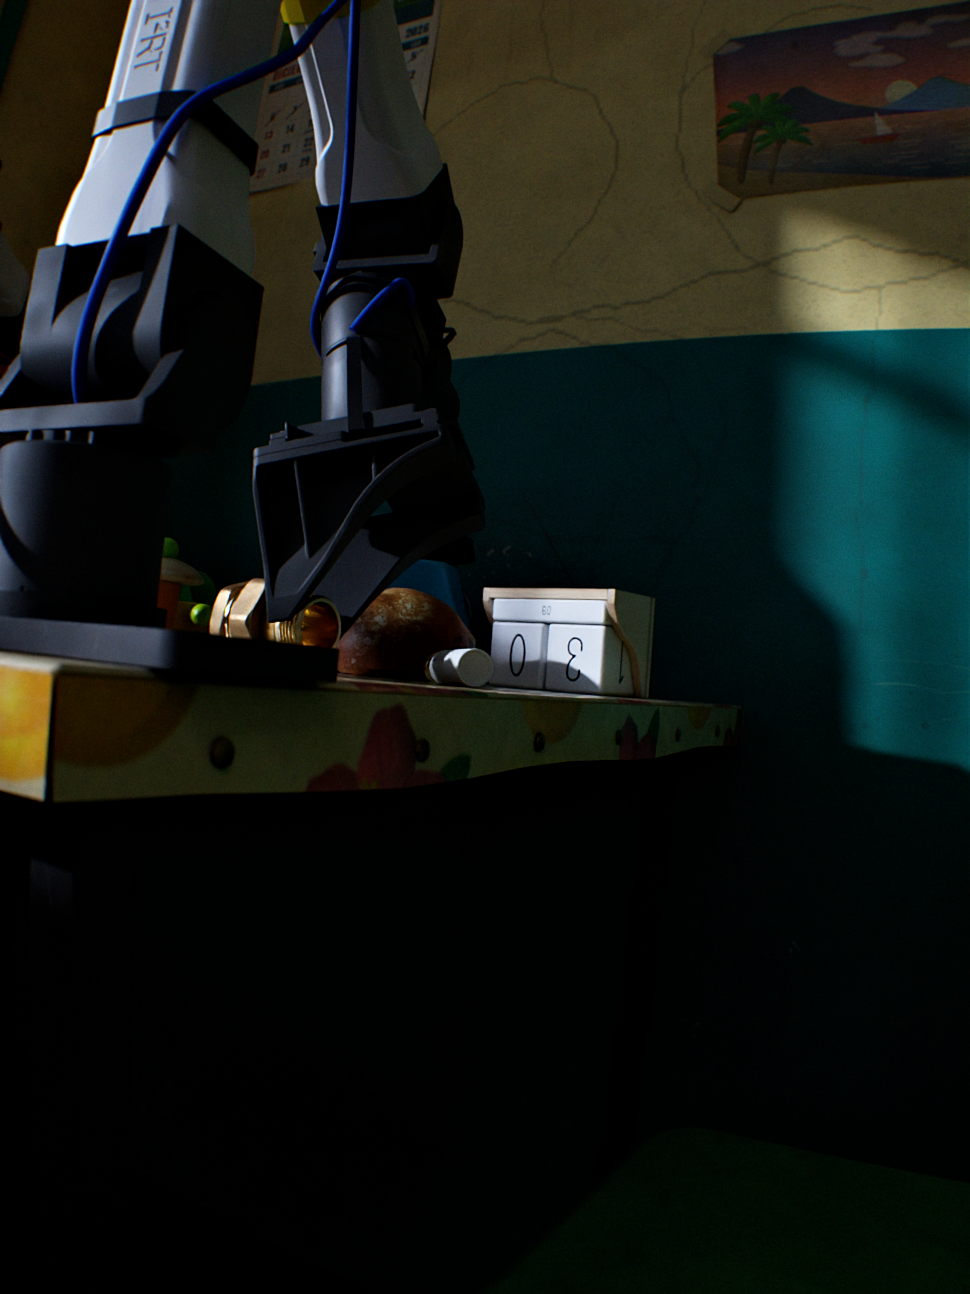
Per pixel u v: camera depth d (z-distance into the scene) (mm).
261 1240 1043
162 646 231
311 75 458
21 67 1241
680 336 888
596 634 661
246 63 333
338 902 1028
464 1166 922
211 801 313
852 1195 527
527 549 951
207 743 248
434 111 1065
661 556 881
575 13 979
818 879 782
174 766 237
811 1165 572
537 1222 874
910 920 738
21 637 264
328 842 1041
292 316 1141
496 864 937
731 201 868
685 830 846
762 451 840
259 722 266
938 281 766
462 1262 911
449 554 873
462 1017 940
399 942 985
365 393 483
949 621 746
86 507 282
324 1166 1010
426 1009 962
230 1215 1078
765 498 836
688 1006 826
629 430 907
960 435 751
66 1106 256
